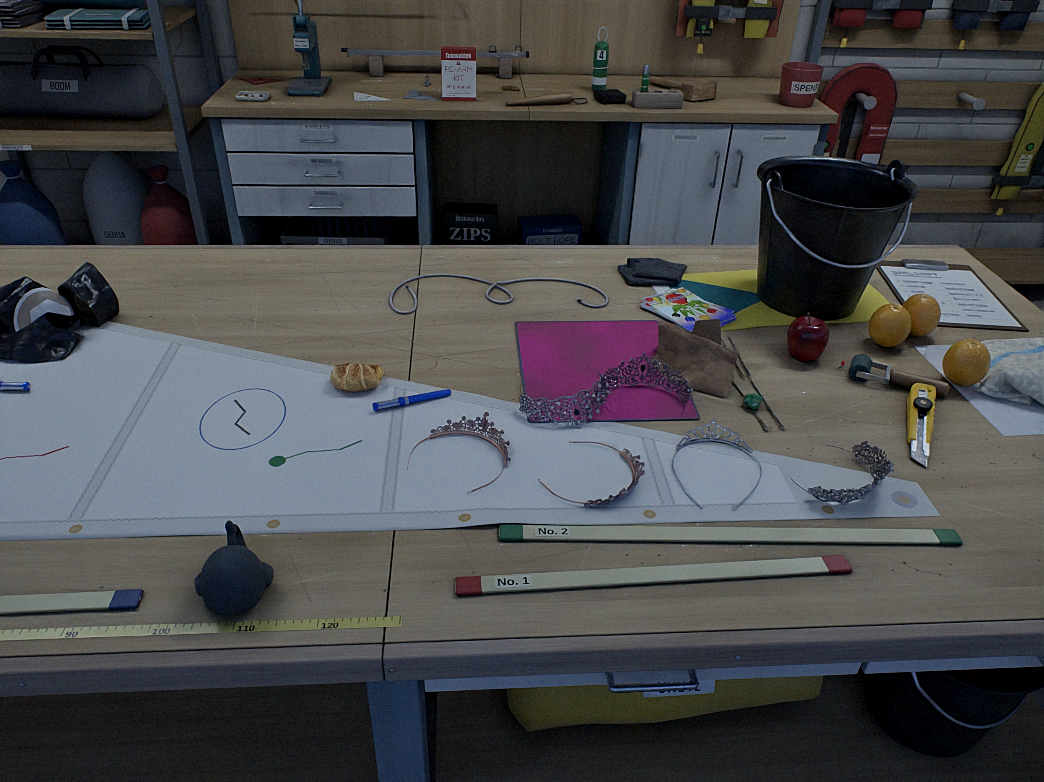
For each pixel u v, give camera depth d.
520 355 1.506
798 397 1.420
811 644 0.975
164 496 1.155
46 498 1.144
